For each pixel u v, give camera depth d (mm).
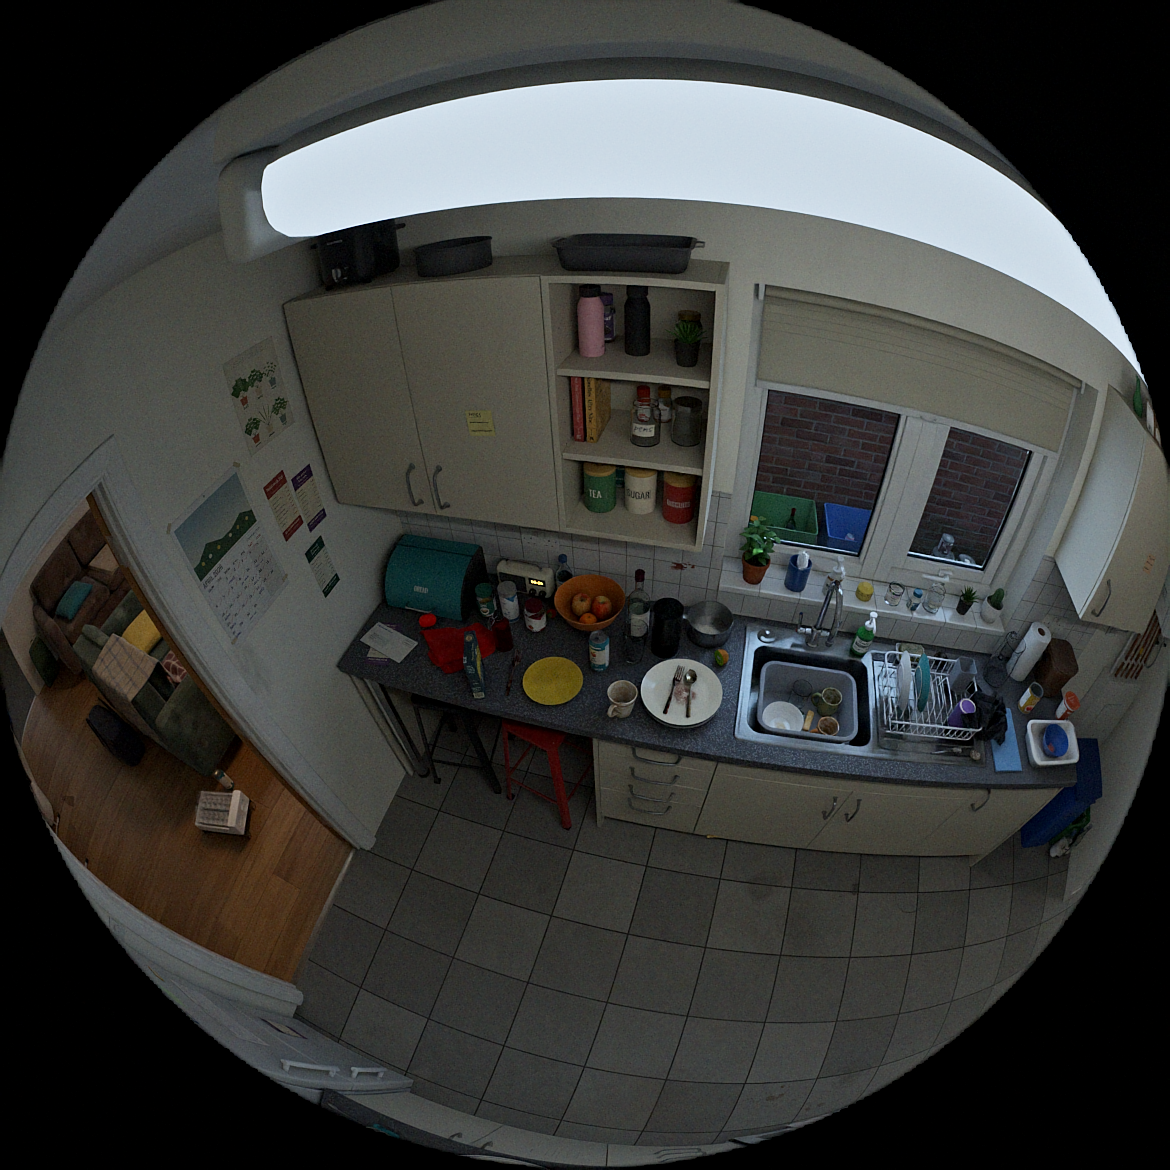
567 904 2032
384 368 1346
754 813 1864
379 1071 1125
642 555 1953
